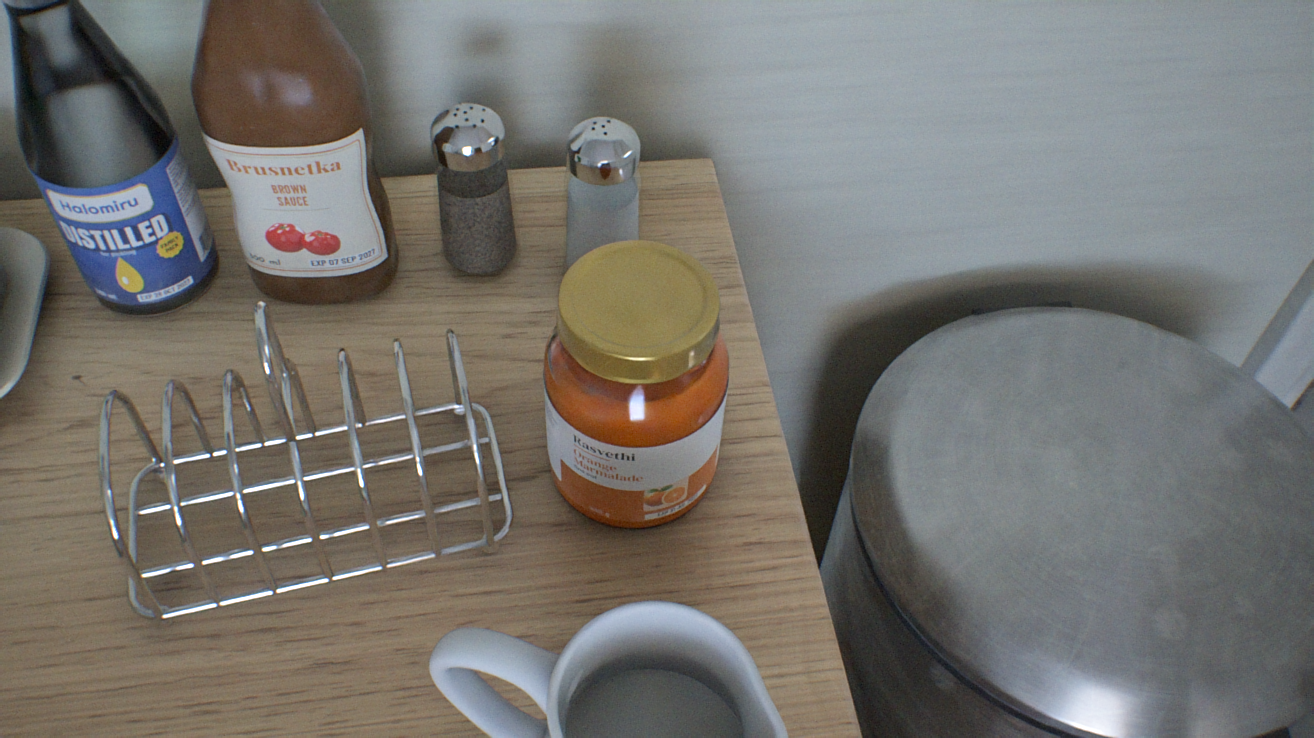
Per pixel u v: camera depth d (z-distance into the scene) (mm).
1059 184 727
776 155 674
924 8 609
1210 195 755
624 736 364
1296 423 686
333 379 515
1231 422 670
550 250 574
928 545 618
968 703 617
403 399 415
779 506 481
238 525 464
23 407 498
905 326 815
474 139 499
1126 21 635
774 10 597
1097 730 571
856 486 660
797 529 474
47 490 471
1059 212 747
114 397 417
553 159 653
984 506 626
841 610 716
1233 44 659
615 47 601
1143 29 641
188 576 449
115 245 494
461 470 486
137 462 482
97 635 431
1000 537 614
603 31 592
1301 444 672
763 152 671
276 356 414
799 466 937
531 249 574
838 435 910
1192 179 741
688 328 403
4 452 483
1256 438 665
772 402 517
